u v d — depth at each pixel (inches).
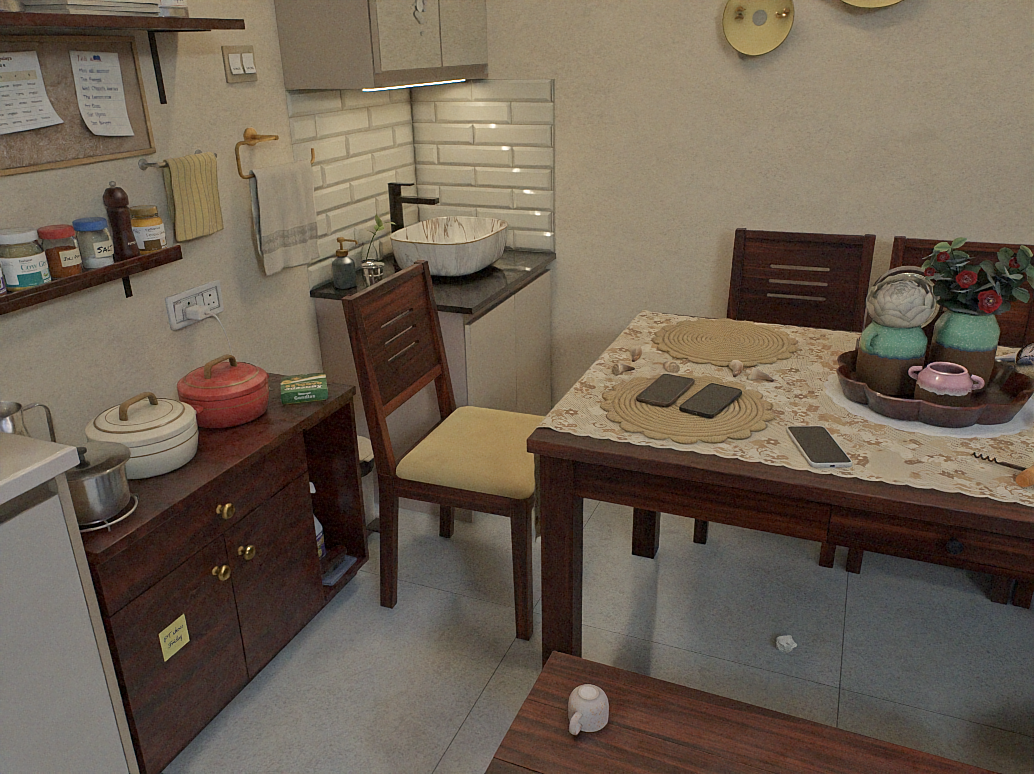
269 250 89.41
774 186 105.60
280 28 92.23
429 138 121.01
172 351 84.15
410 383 89.72
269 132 93.36
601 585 95.35
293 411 82.21
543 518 66.38
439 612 91.43
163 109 79.30
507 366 110.23
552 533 66.57
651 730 52.15
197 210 81.31
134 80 75.41
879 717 76.41
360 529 94.58
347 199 108.35
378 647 86.37
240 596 75.84
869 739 51.27
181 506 66.75
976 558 54.54
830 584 94.81
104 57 72.23
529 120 114.34
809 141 102.21
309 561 85.34
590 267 118.98
